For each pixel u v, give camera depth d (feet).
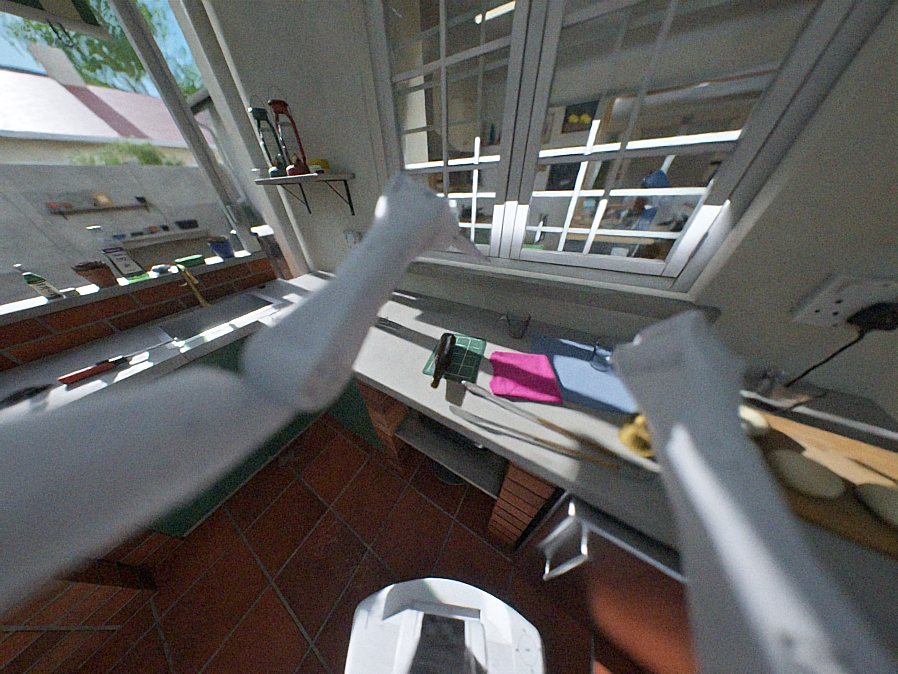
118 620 2.740
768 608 0.540
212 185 3.724
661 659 1.902
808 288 1.707
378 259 0.949
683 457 0.758
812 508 1.203
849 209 1.435
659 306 2.134
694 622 0.675
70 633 2.434
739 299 1.904
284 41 2.834
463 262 3.377
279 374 0.730
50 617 2.275
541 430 1.707
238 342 3.317
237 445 0.564
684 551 0.717
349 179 3.441
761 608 0.544
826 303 1.625
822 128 1.361
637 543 1.335
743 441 0.714
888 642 0.899
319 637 2.666
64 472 0.345
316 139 3.371
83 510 0.354
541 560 2.157
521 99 2.121
